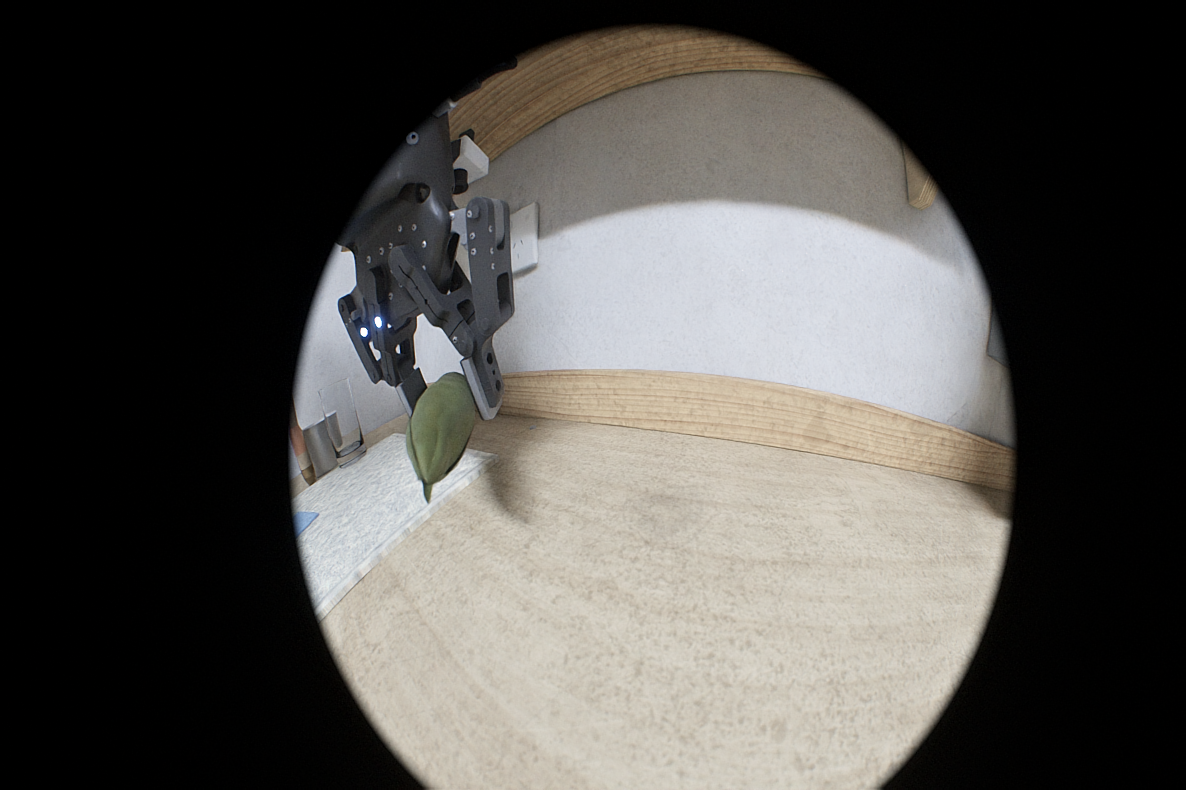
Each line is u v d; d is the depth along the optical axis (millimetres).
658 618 86
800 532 120
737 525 129
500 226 78
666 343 227
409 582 79
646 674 67
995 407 100
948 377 129
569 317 247
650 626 83
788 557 106
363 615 53
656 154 156
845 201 120
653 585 99
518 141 170
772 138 119
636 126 145
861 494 143
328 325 175
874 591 78
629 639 78
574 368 268
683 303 209
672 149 150
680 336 221
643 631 81
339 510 100
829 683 53
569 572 103
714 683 63
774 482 164
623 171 170
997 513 82
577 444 220
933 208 77
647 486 163
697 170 154
